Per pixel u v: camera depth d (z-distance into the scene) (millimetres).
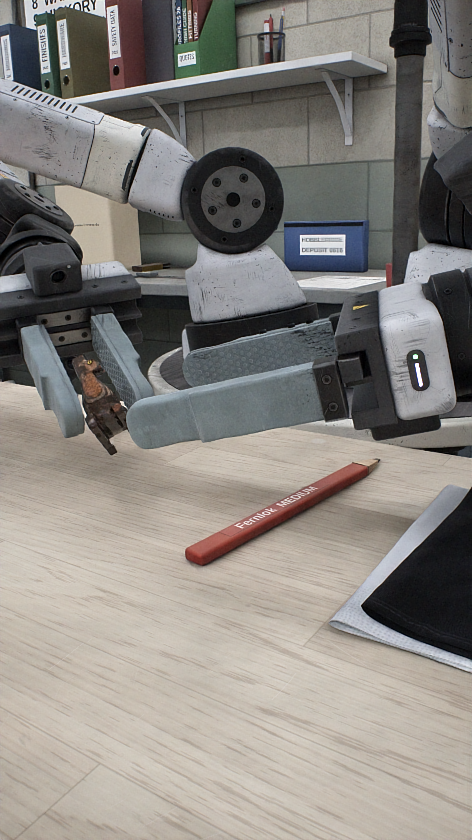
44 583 333
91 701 250
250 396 318
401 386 311
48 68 2360
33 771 218
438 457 480
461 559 320
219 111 2286
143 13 2218
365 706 243
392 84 1953
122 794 209
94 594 322
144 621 299
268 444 519
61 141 778
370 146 2038
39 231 513
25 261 463
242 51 2182
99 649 281
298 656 272
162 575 337
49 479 465
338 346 311
